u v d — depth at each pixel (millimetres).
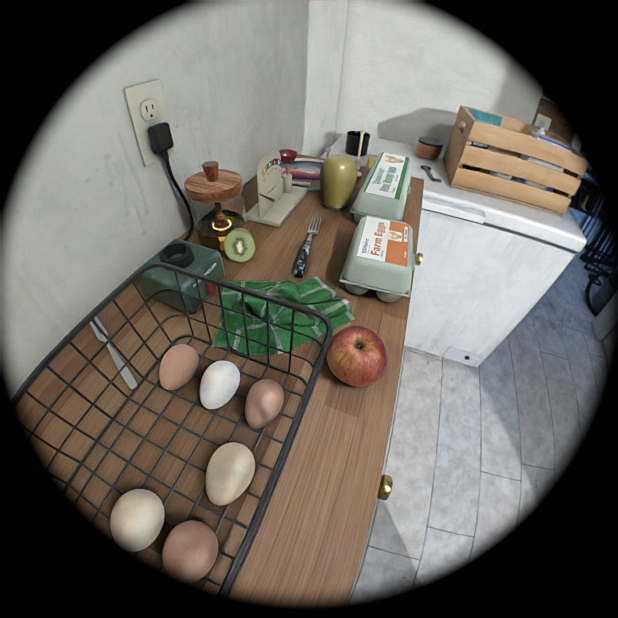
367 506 242
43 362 198
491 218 836
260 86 620
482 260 948
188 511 230
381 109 1224
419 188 726
